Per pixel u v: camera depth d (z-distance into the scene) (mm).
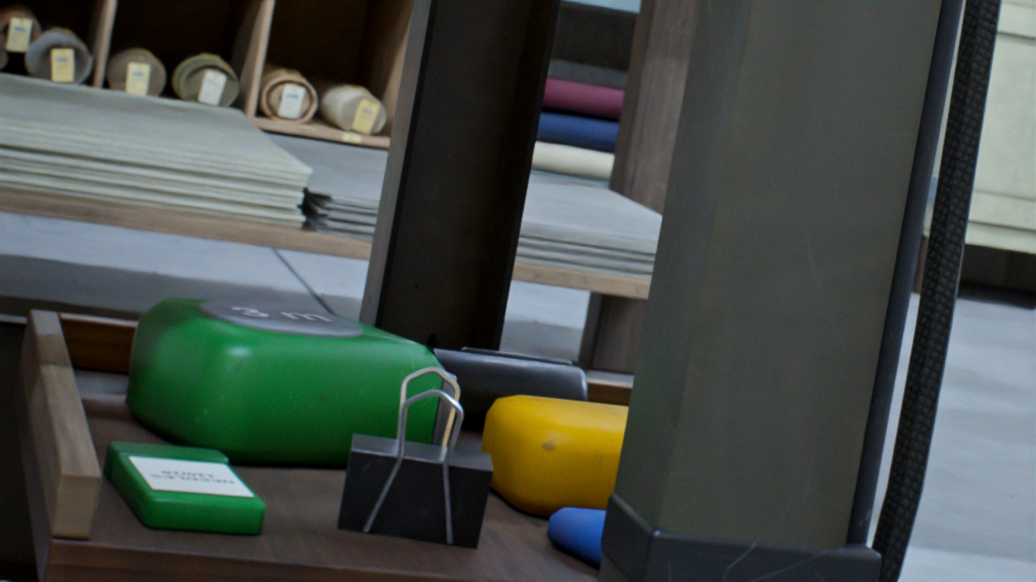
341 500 569
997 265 5622
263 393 609
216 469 569
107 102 2870
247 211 2510
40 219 3838
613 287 2573
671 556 516
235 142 2624
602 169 4889
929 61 527
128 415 651
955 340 4379
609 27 5310
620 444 612
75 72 4454
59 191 2457
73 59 4427
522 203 850
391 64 4745
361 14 5140
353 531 563
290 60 5104
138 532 529
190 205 2493
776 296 520
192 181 2487
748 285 518
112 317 3023
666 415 521
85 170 2459
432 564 545
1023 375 4046
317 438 619
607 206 2961
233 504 540
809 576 526
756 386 520
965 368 4000
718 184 516
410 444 572
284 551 534
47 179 2457
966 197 599
